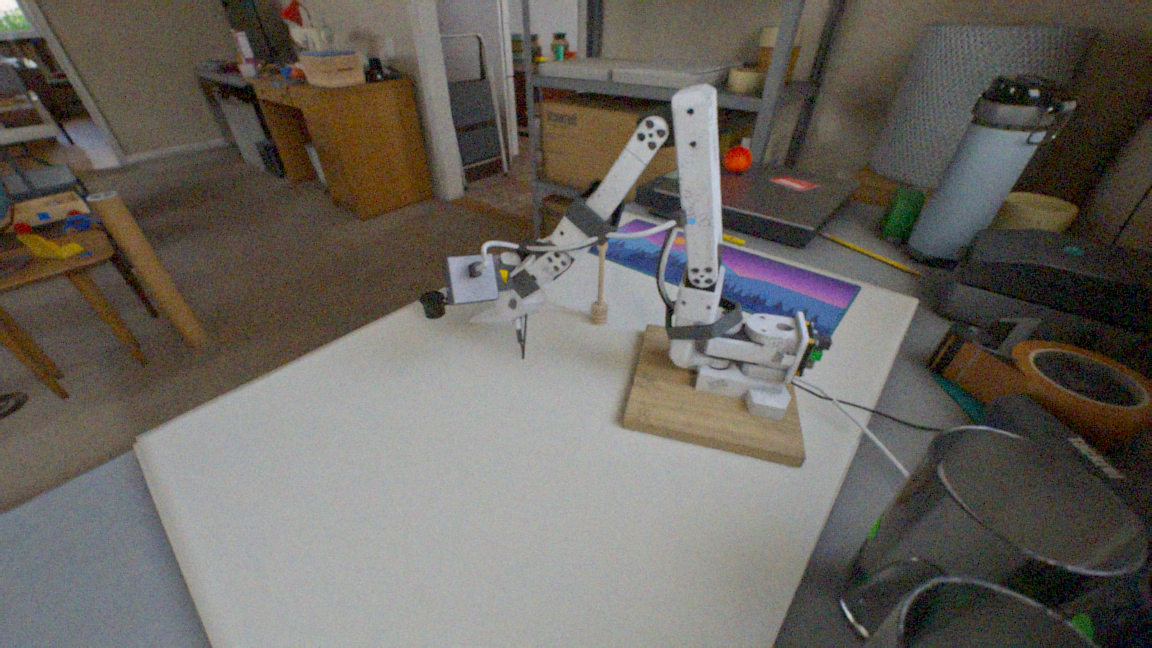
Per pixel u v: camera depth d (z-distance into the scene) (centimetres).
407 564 30.7
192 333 169.6
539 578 29.8
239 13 340.5
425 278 215.0
